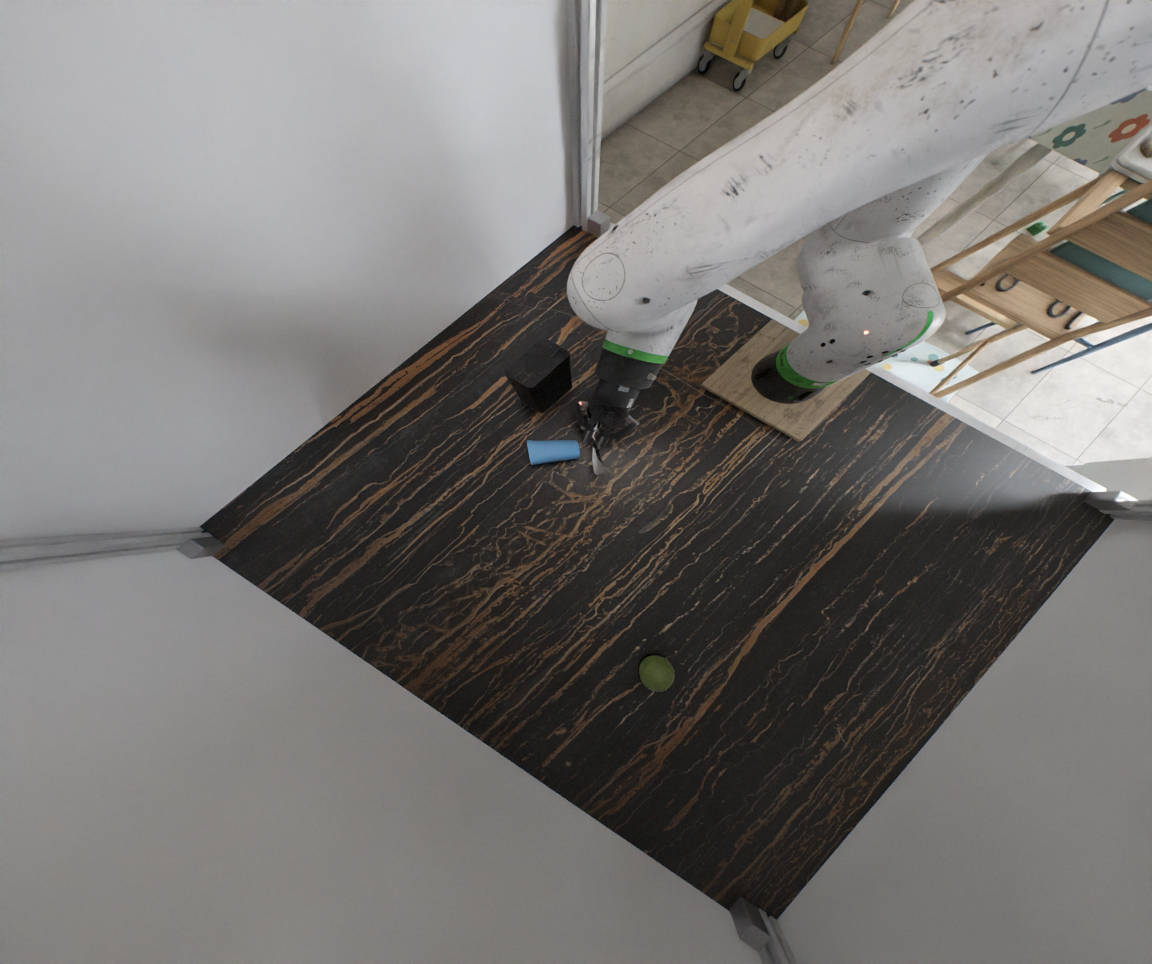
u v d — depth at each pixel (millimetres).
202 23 234
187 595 490
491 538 592
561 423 622
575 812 521
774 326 640
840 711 554
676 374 637
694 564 587
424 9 304
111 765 298
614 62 1307
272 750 375
